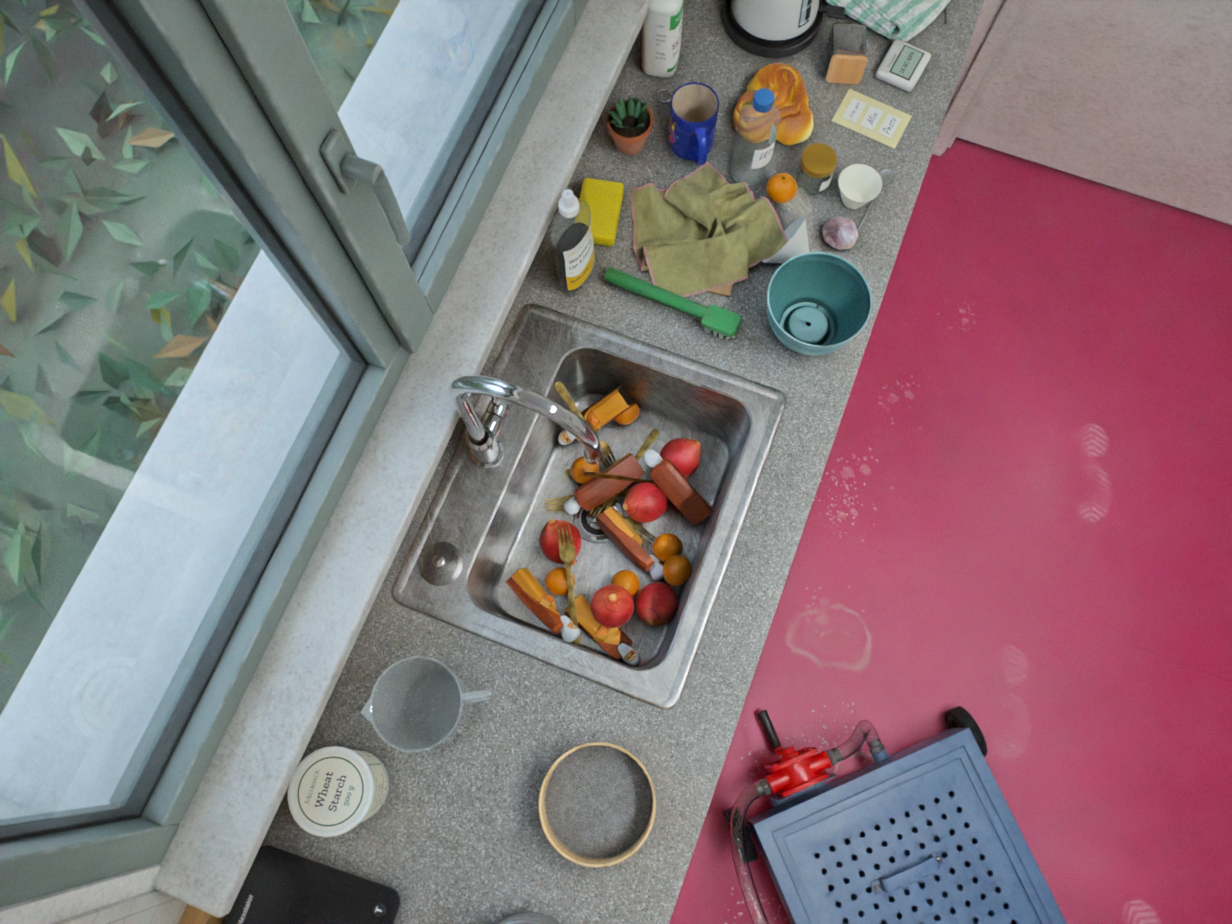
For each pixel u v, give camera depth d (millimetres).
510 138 1289
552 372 1468
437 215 1230
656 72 1613
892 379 2429
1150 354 2447
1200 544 2302
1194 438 2381
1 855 802
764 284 1513
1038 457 2367
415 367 1277
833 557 2296
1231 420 2394
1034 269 2519
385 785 1273
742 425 1498
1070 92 2335
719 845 2108
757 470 1419
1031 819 2122
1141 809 2127
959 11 1666
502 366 1470
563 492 1590
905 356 2448
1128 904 2071
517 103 1281
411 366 1278
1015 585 2274
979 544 2304
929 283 2508
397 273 1087
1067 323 2473
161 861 1095
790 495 1412
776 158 1580
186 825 1110
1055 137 2490
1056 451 2372
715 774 1298
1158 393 2416
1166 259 2526
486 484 1416
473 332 1292
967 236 2548
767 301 1388
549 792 1272
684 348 1481
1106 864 2094
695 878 2089
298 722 1144
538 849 1271
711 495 1588
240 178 813
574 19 1373
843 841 1943
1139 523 2318
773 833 1944
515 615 1531
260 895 1239
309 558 1195
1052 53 2248
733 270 1508
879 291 1509
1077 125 2424
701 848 2106
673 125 1518
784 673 2216
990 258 2529
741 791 2141
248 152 768
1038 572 2283
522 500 1532
